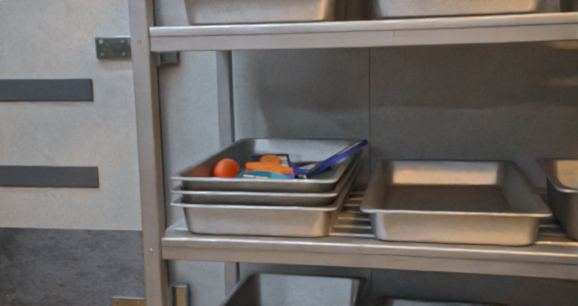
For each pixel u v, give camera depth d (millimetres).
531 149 1731
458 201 1545
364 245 1241
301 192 1268
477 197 1579
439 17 1211
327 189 1271
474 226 1213
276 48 1222
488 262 1202
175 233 1347
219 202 1304
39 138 1916
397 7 1219
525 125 1725
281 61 1827
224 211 1304
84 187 1911
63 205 1932
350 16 1540
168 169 1940
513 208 1467
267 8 1258
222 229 1314
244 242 1287
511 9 1179
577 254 1170
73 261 1950
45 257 1966
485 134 1748
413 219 1231
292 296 1831
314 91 1821
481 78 1730
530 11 1177
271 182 1275
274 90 1843
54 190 1930
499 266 1199
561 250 1191
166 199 1955
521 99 1718
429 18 1217
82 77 1862
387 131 1797
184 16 1864
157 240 1319
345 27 1189
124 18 1813
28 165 1929
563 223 1283
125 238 1907
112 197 1898
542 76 1700
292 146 1772
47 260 1966
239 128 1879
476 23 1145
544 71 1698
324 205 1271
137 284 1920
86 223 1926
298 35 1211
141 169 1304
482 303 1740
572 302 1767
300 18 1251
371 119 1801
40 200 1944
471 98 1742
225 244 1296
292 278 1828
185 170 1373
